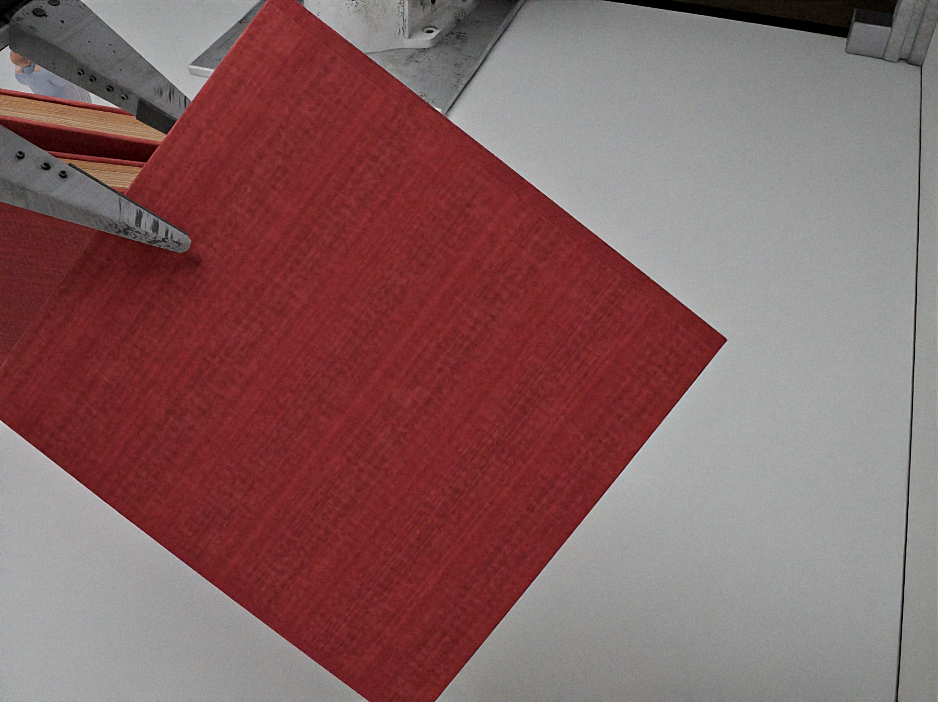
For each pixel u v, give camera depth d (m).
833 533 0.558
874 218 0.770
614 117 0.884
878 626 0.515
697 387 0.643
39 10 0.352
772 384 0.643
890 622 0.516
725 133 0.862
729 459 0.599
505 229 0.332
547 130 0.870
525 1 1.059
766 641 0.511
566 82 0.931
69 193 0.315
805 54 0.964
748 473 0.591
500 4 1.031
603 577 0.542
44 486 0.595
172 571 0.550
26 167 0.313
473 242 0.332
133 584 0.544
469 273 0.333
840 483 0.584
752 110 0.889
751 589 0.533
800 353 0.663
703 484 0.586
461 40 0.974
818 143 0.848
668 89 0.918
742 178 0.812
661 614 0.524
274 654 0.512
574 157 0.839
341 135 0.329
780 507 0.572
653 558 0.550
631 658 0.506
